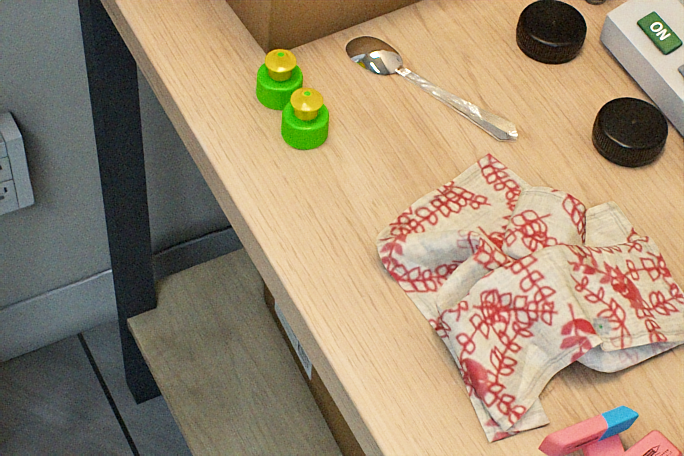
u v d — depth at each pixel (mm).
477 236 789
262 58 930
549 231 813
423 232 813
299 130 868
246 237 858
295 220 846
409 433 759
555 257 786
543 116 914
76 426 1754
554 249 790
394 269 817
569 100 925
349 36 949
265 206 852
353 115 903
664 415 777
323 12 925
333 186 865
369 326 801
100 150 1374
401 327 802
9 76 1403
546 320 775
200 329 1599
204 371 1565
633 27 925
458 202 857
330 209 853
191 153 911
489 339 776
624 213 867
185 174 1683
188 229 1781
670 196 878
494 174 877
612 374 792
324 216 850
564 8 952
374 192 864
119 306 1620
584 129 909
